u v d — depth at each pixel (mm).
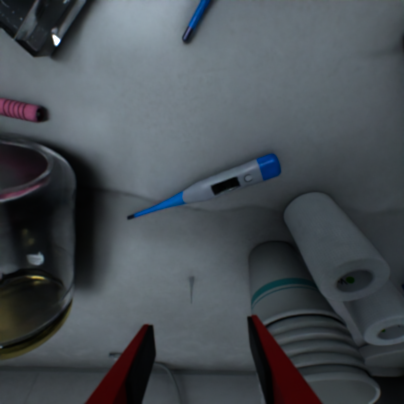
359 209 217
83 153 184
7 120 170
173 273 263
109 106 165
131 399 75
